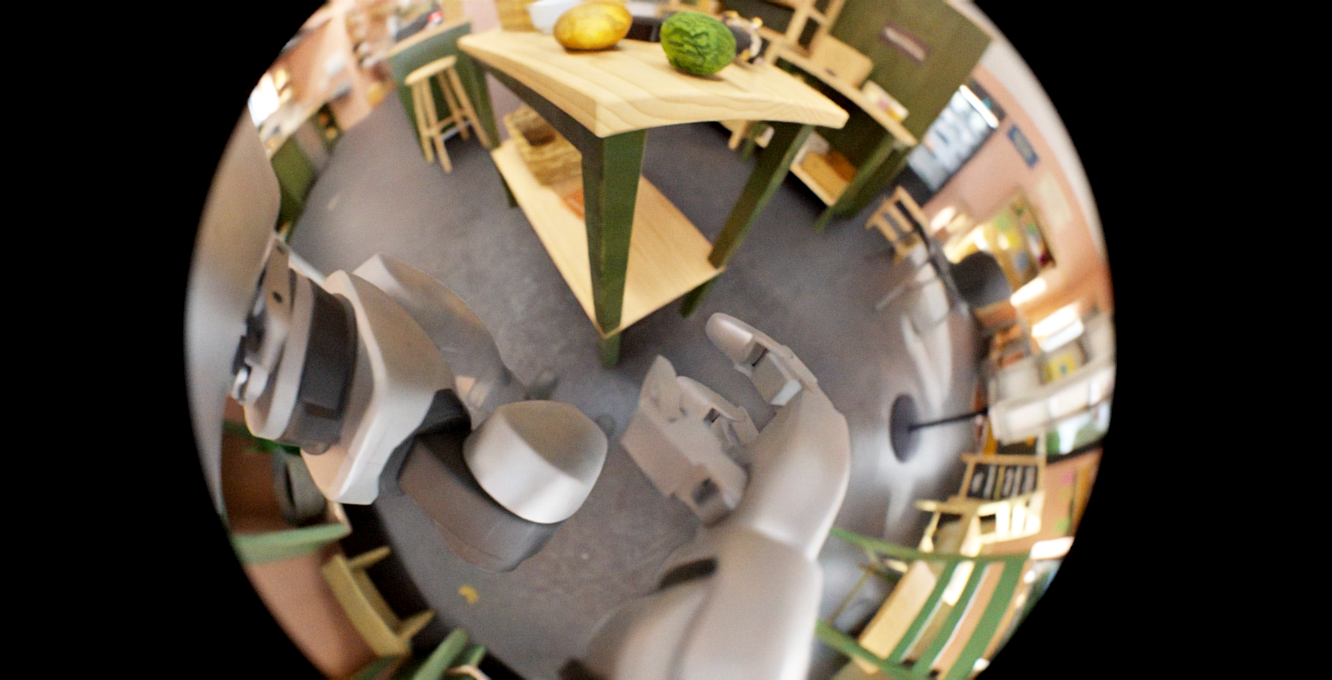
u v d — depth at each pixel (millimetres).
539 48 168
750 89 159
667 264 652
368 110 1583
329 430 57
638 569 657
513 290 913
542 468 135
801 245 1227
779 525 65
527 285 928
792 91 199
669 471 100
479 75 447
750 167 1420
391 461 93
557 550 644
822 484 73
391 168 1095
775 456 88
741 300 1037
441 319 236
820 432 89
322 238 827
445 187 1058
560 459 151
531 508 124
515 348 845
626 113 128
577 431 206
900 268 1416
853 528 763
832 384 975
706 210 1191
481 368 382
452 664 260
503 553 114
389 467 92
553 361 851
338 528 275
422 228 952
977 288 582
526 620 515
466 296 877
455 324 264
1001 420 355
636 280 624
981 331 1639
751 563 50
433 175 1087
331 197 951
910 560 350
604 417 797
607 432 776
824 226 1341
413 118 839
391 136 1263
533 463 134
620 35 149
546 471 136
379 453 79
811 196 1441
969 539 336
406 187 1038
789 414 104
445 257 918
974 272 553
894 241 1060
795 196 1394
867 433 922
